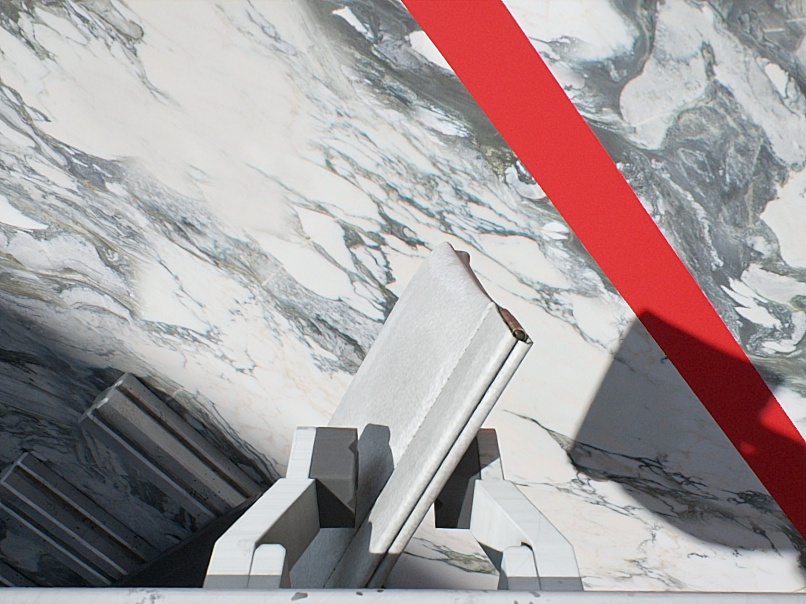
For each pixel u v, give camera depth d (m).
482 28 0.297
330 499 0.142
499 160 0.325
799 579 0.447
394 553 0.134
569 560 0.120
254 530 0.125
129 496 0.449
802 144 0.312
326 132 0.323
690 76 0.301
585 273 0.350
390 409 0.163
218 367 0.394
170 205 0.346
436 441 0.130
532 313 0.364
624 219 0.335
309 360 0.387
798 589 0.450
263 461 0.427
